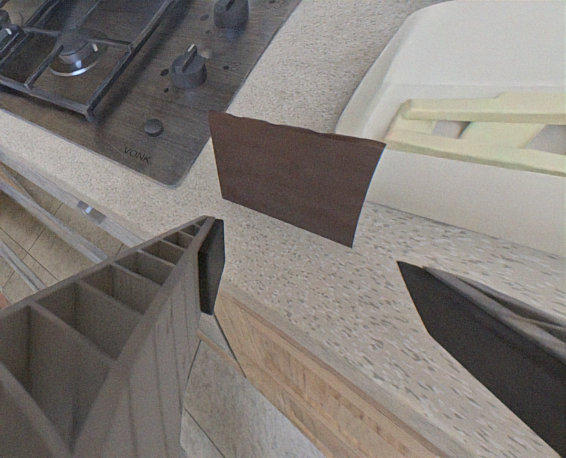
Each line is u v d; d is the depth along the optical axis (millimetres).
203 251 71
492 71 293
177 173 328
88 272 56
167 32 459
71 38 501
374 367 230
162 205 321
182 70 367
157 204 323
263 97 347
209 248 73
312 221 253
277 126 199
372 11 364
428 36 286
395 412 246
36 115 468
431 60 296
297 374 482
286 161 217
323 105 320
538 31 274
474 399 224
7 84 515
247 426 889
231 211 293
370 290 244
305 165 211
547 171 245
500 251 248
